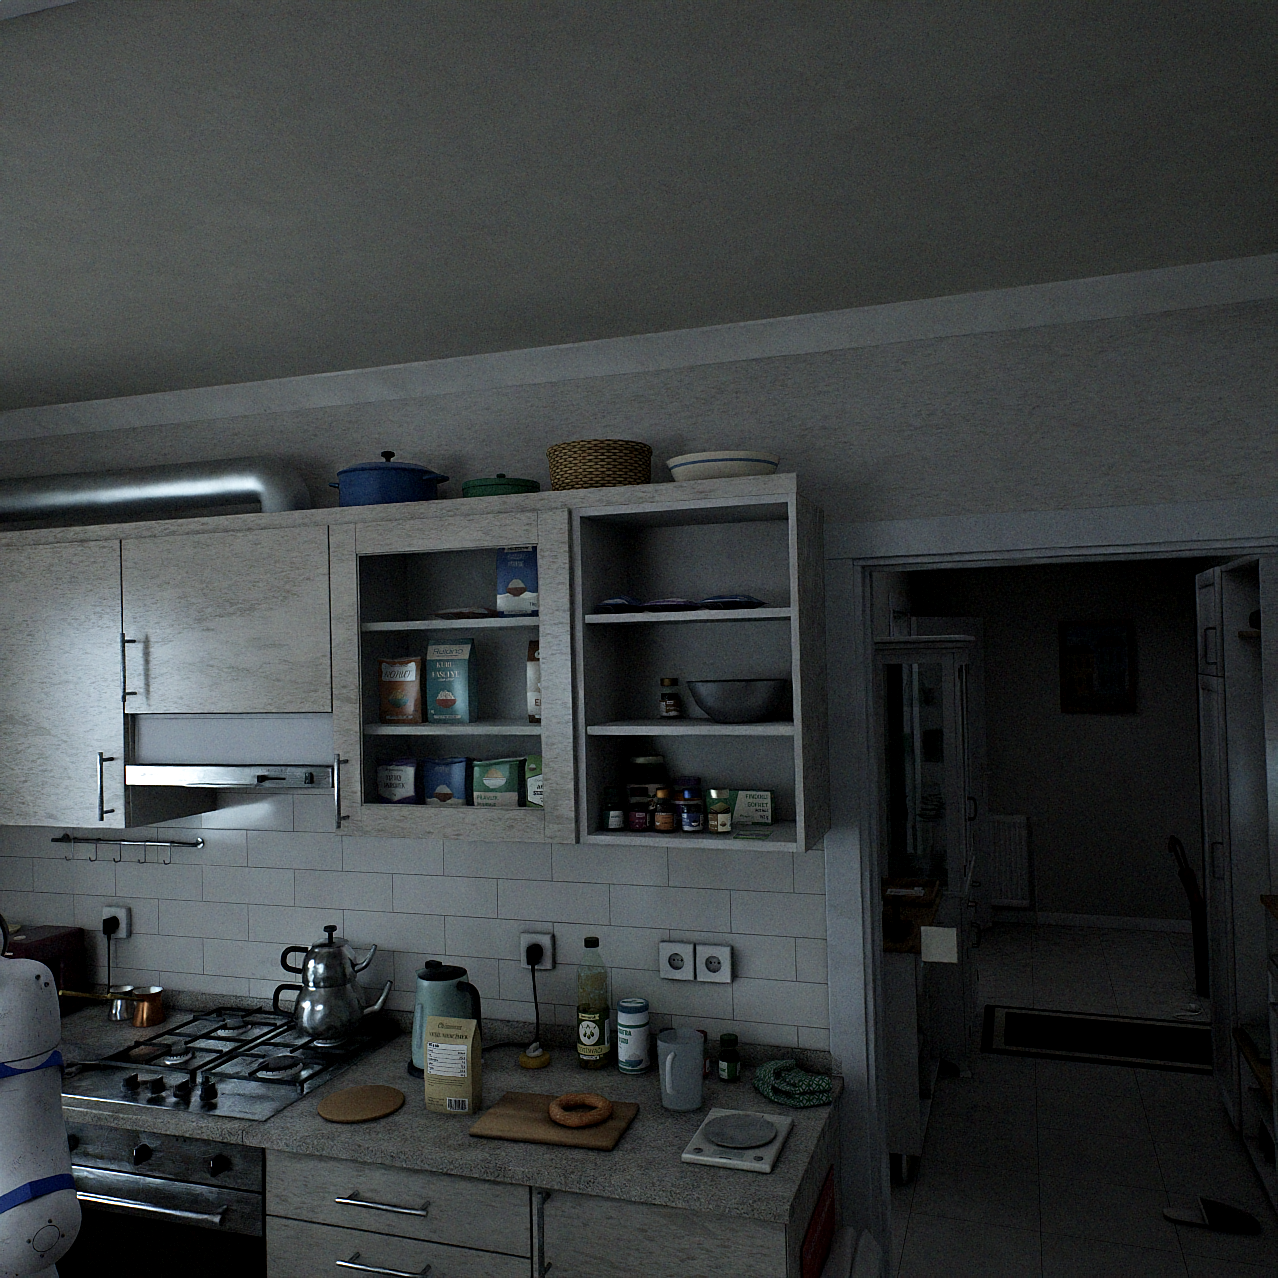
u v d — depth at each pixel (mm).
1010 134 1633
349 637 2543
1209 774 4344
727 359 2584
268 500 2750
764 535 2543
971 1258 3389
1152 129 1632
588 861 2694
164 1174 2376
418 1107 2370
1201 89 1520
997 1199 3742
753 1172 2040
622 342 2620
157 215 1854
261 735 2657
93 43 1345
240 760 2676
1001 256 2139
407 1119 2310
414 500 2613
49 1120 1410
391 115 1529
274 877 2992
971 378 2412
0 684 2885
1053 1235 3513
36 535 2873
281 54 1373
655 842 2319
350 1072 2580
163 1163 2377
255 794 3014
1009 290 2330
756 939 2557
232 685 2648
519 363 2730
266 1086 2501
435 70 1416
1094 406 2332
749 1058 2554
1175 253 2153
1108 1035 5246
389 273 2149
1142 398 2302
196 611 2683
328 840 2937
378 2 1270
